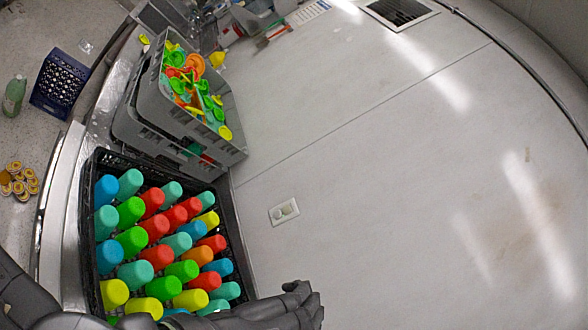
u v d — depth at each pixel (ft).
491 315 1.208
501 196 1.541
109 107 2.020
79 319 0.198
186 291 1.718
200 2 6.868
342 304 1.933
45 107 3.094
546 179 1.287
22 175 2.221
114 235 1.521
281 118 3.153
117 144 1.968
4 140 1.935
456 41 2.257
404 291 1.720
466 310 1.362
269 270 2.419
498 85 1.825
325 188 2.474
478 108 1.902
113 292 1.036
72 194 1.290
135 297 1.394
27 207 2.196
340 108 2.755
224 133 3.220
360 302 1.865
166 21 4.415
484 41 2.039
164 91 1.826
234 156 2.968
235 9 3.813
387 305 1.740
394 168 2.187
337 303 1.958
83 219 1.201
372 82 2.669
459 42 2.231
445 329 1.387
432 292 1.592
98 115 1.834
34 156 2.622
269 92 3.484
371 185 2.244
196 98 2.594
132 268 1.302
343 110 2.724
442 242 1.715
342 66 2.993
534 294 1.022
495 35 1.964
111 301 1.000
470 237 1.593
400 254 1.868
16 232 1.808
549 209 1.193
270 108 3.334
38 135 2.809
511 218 1.423
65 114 3.622
